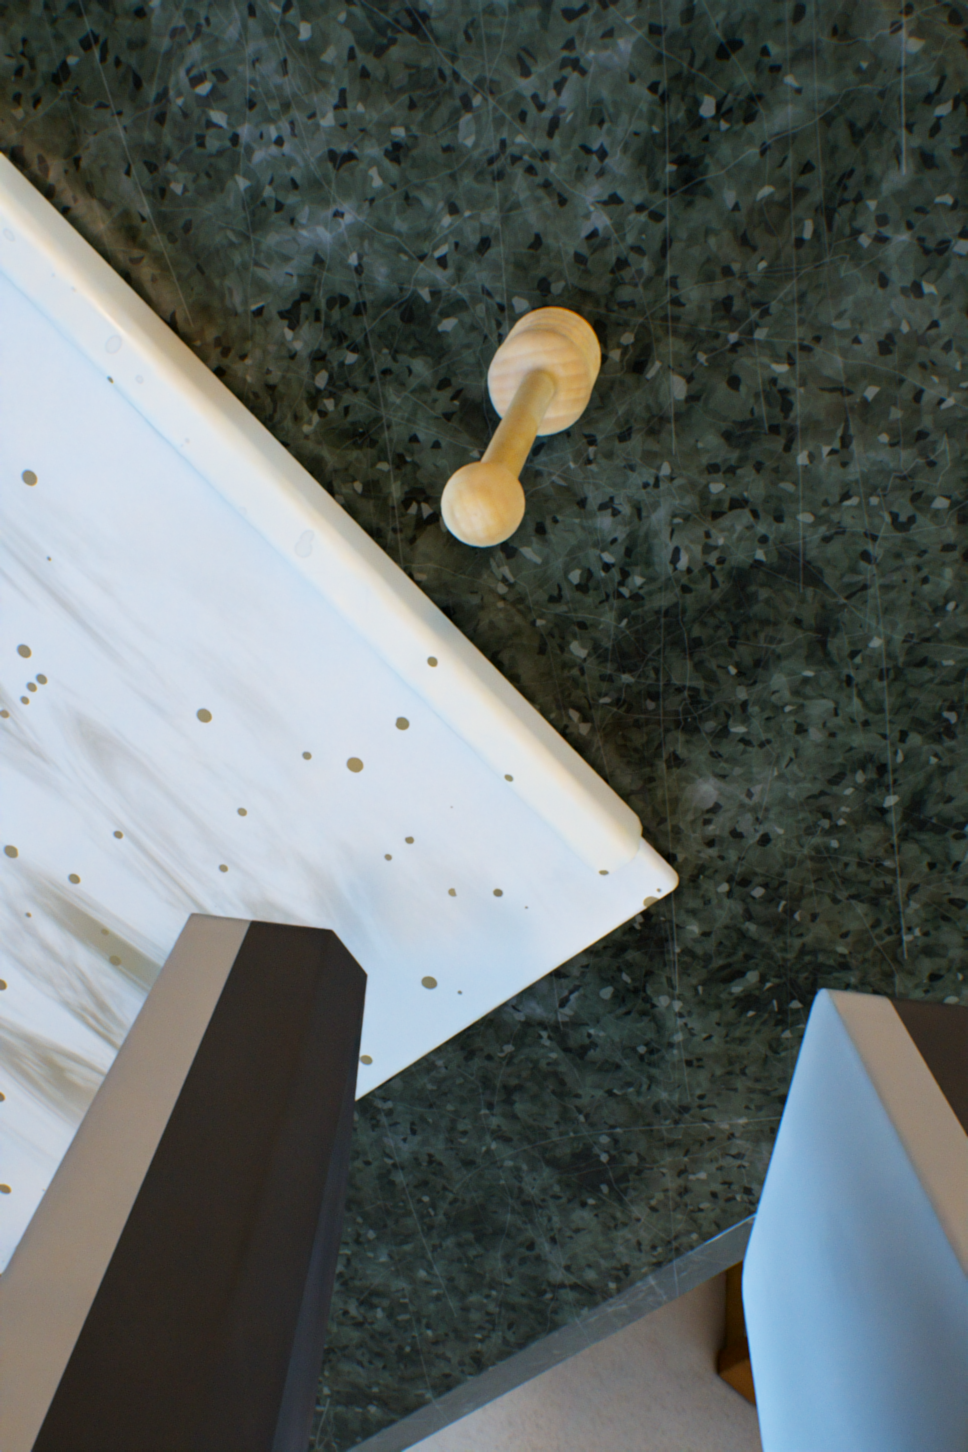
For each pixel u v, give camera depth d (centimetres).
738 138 27.6
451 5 27.3
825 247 28.2
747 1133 39.7
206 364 31.7
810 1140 7.0
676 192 28.2
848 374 29.3
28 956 40.2
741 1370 108.7
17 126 29.9
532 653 33.7
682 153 27.9
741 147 27.6
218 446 30.6
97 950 39.6
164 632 34.3
